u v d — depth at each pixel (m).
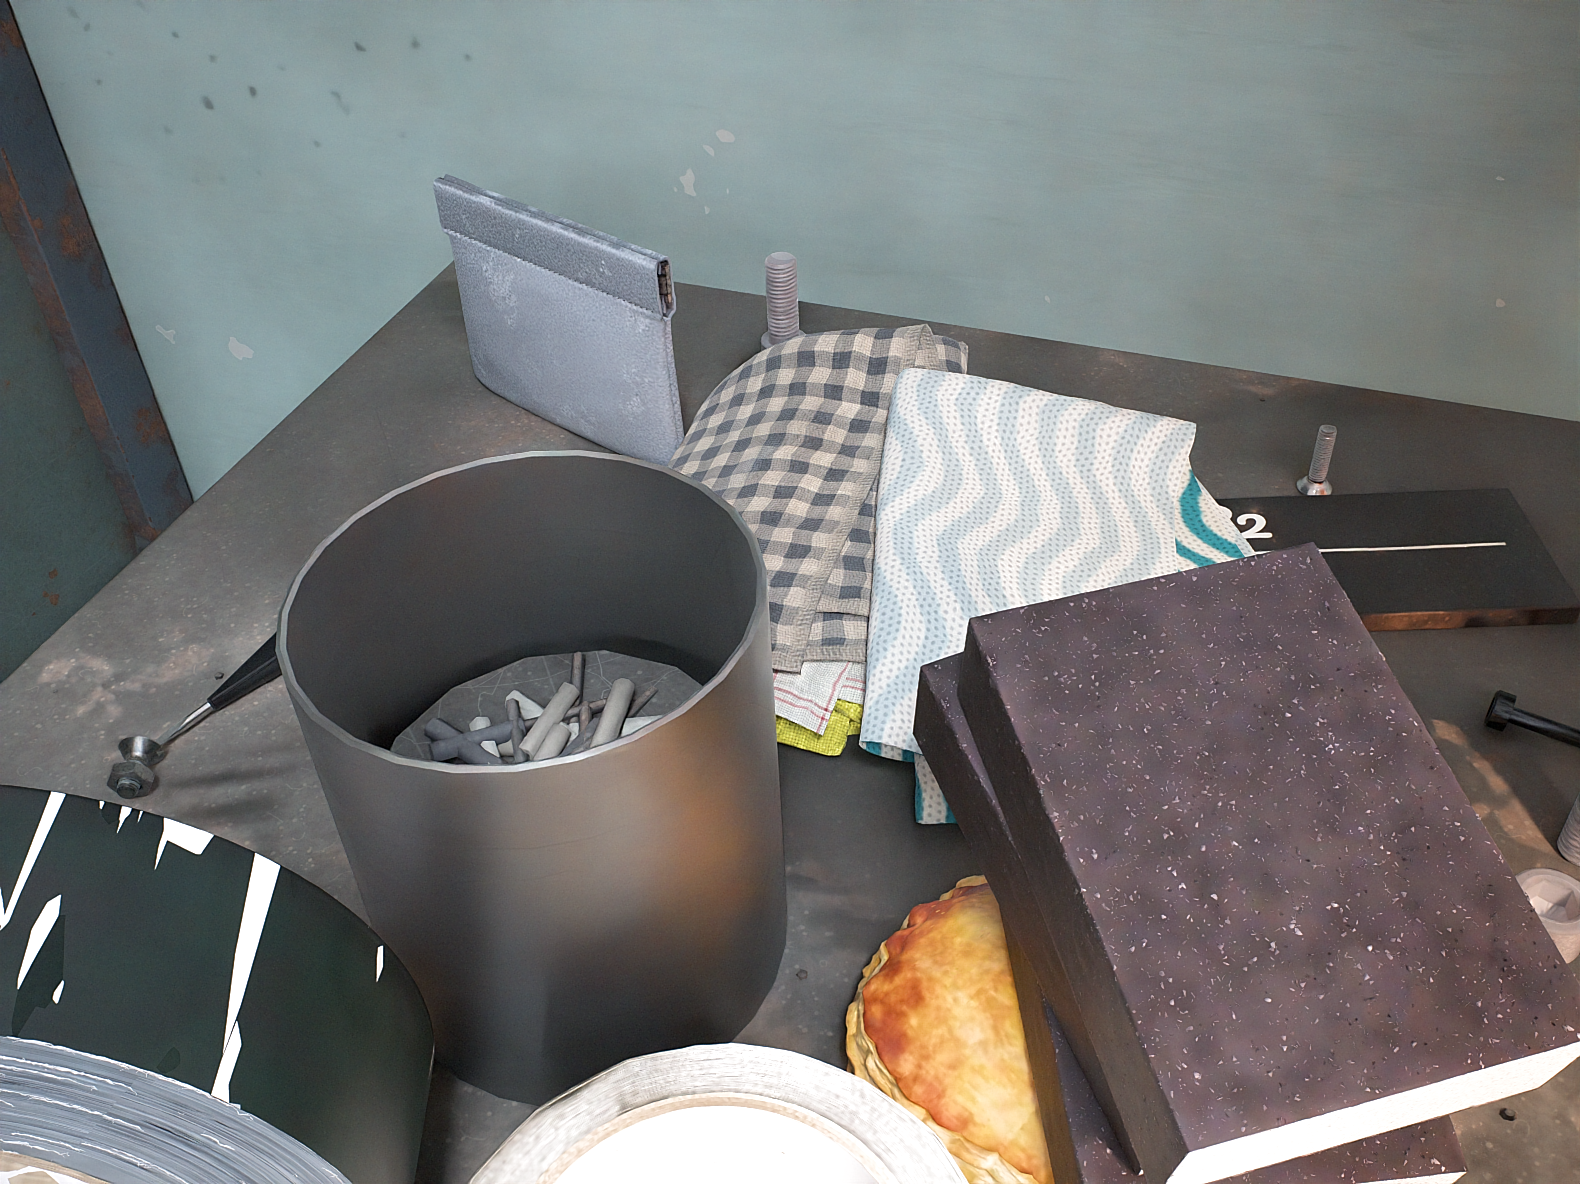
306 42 0.649
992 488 0.458
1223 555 0.464
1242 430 0.539
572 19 0.598
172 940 0.234
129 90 0.701
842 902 0.387
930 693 0.298
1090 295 0.596
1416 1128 0.270
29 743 0.441
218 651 0.468
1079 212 0.575
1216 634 0.271
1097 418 0.474
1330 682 0.264
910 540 0.427
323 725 0.280
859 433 0.481
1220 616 0.273
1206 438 0.537
